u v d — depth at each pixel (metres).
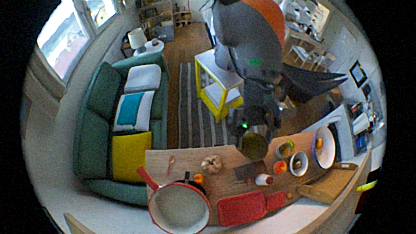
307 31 1.410
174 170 0.570
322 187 0.375
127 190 0.665
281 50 0.186
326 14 1.782
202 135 1.452
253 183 0.542
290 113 0.175
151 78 1.130
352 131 0.509
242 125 0.282
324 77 1.138
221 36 0.207
